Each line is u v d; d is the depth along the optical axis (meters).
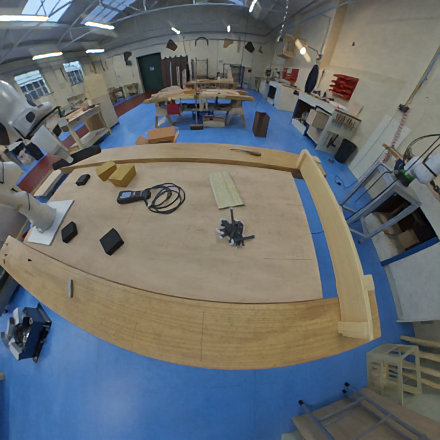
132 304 0.335
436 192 0.532
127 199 0.559
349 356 0.602
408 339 0.474
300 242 0.510
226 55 5.430
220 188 0.638
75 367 0.451
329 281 0.982
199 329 0.317
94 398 0.353
